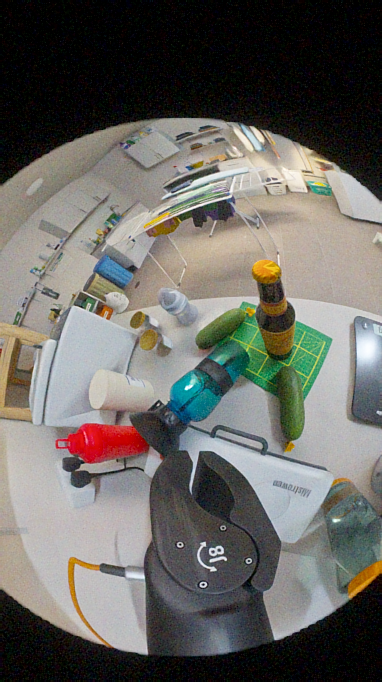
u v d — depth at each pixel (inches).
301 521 6.47
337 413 8.89
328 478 6.40
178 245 79.92
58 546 5.26
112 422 21.71
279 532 7.04
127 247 83.16
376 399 6.40
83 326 15.79
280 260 44.44
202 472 4.94
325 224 29.10
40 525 6.06
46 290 68.43
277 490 8.10
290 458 9.91
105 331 18.23
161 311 21.25
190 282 67.86
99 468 18.09
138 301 88.66
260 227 49.73
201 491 4.95
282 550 8.13
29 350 71.19
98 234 75.71
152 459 14.04
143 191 71.50
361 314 7.70
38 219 36.74
